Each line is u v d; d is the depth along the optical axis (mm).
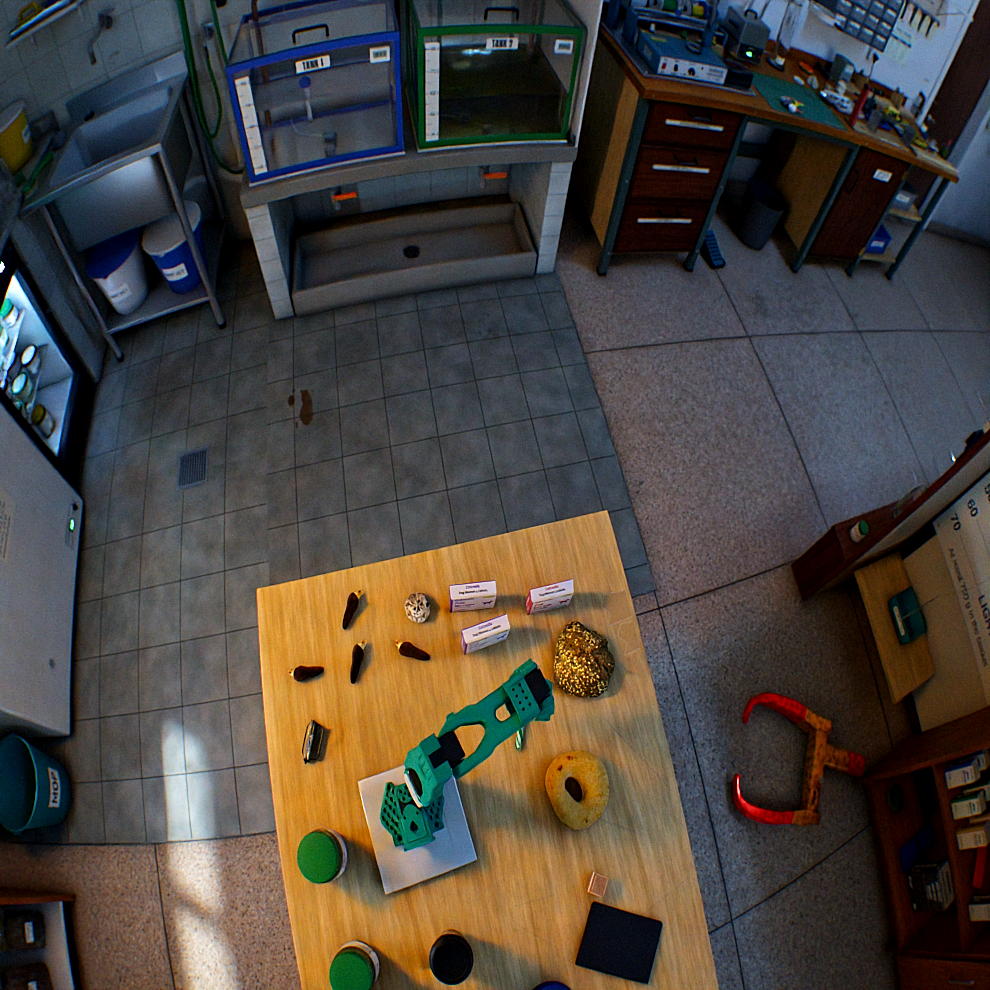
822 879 1522
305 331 2230
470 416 2122
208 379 2101
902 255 2743
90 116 1531
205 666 1658
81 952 1192
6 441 1270
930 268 3152
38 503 1451
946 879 1244
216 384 2094
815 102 1960
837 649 1873
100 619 1662
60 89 1405
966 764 1155
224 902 1376
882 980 1343
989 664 1319
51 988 1019
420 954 715
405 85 2037
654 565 1951
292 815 778
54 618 1475
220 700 1622
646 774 852
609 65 1944
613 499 2036
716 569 1965
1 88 1221
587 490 2041
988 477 1294
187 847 1423
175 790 1484
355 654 871
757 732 1732
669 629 1860
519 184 2471
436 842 776
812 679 1820
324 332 2234
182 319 2223
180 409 2034
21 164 1386
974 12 1759
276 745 818
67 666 1511
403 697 872
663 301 2489
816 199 2403
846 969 1378
